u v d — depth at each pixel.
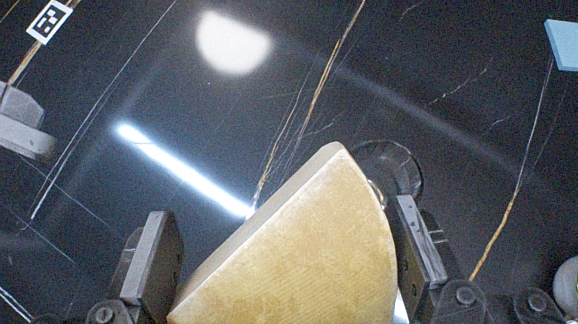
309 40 0.453
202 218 0.400
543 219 0.363
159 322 0.094
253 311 0.101
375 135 0.410
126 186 0.418
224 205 0.402
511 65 0.421
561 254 0.349
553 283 0.328
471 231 0.369
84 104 0.457
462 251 0.364
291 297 0.101
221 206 0.402
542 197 0.370
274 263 0.101
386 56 0.437
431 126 0.407
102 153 0.434
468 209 0.376
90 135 0.443
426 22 0.447
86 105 0.457
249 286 0.100
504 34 0.434
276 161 0.411
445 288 0.079
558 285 0.313
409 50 0.437
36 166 0.438
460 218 0.374
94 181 0.424
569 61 0.406
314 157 0.123
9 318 0.381
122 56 0.473
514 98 0.408
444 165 0.393
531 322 0.067
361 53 0.441
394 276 0.104
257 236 0.100
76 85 0.468
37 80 0.480
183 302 0.100
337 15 0.460
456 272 0.088
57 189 0.426
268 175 0.407
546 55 0.421
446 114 0.409
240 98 0.437
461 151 0.395
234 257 0.100
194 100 0.442
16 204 0.426
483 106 0.408
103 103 0.454
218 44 0.463
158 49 0.470
